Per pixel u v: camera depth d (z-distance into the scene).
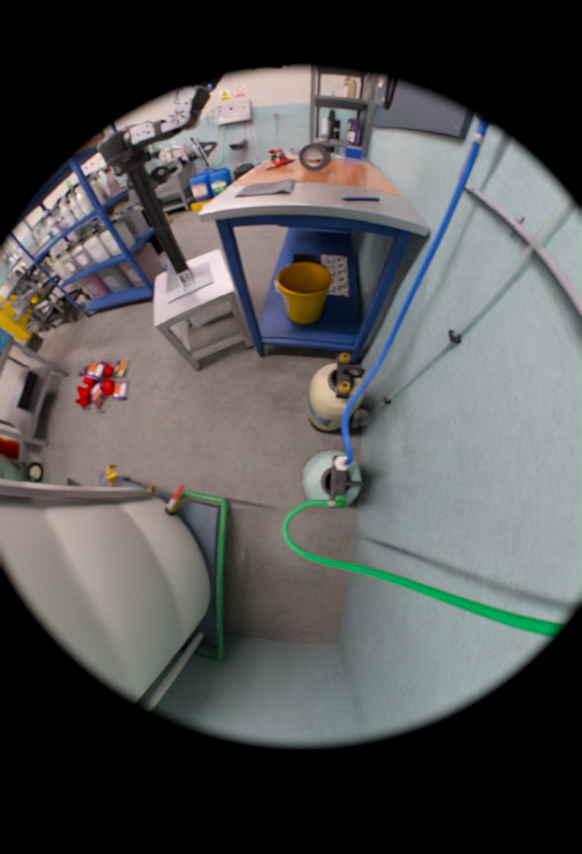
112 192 0.557
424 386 0.491
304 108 0.937
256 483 1.008
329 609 0.789
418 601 0.309
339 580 0.847
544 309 0.139
